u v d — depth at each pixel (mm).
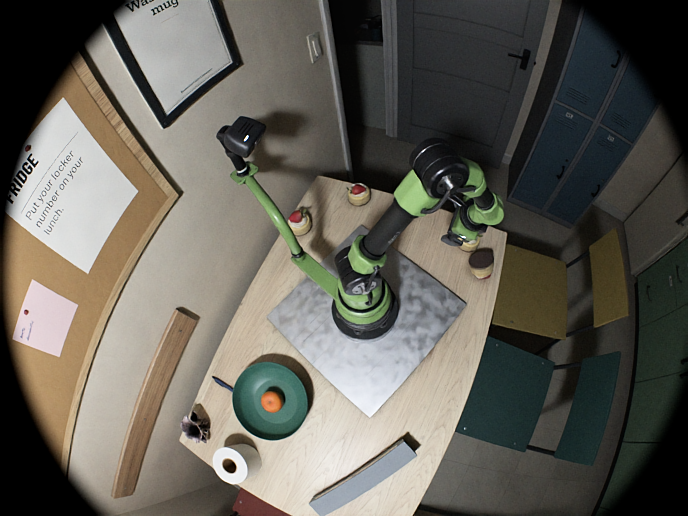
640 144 1032
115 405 448
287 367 752
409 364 715
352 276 497
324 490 589
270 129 746
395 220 404
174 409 685
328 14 665
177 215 550
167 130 428
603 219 1680
